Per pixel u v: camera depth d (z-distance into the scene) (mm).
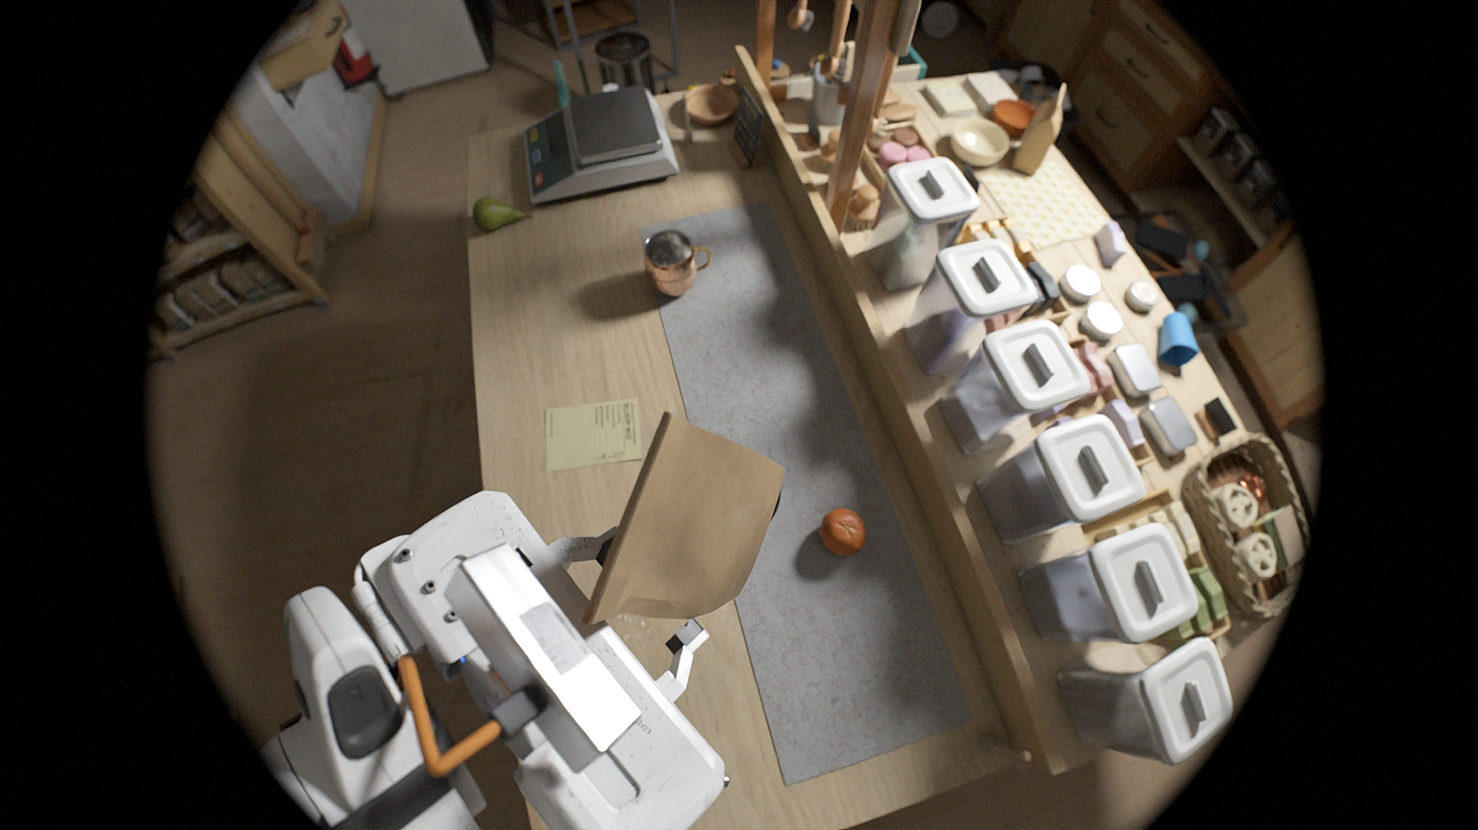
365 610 226
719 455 285
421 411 1770
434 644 220
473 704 1392
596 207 994
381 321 1927
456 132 2383
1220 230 1884
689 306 897
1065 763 588
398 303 1961
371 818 143
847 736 629
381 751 157
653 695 246
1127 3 1728
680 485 274
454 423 1752
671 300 902
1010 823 1260
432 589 231
